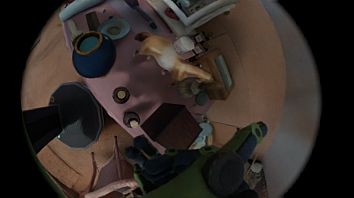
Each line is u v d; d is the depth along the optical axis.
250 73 0.335
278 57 0.166
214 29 0.308
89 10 0.110
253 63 0.290
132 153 0.072
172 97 0.325
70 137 0.424
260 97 0.359
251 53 0.267
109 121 0.846
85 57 0.082
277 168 0.224
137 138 0.077
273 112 0.320
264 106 0.362
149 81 0.279
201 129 0.253
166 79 0.309
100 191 0.214
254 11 0.108
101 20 0.159
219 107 0.682
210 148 0.069
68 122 0.426
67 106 0.425
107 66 0.124
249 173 0.592
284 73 0.176
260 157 0.593
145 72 0.270
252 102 0.422
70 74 0.560
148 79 0.277
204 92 0.390
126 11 0.195
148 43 0.156
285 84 0.194
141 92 0.268
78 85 0.478
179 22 0.291
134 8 0.185
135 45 0.243
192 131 0.234
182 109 0.210
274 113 0.316
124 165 0.569
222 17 0.231
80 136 0.485
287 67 0.145
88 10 0.107
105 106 0.216
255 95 0.381
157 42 0.155
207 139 0.918
